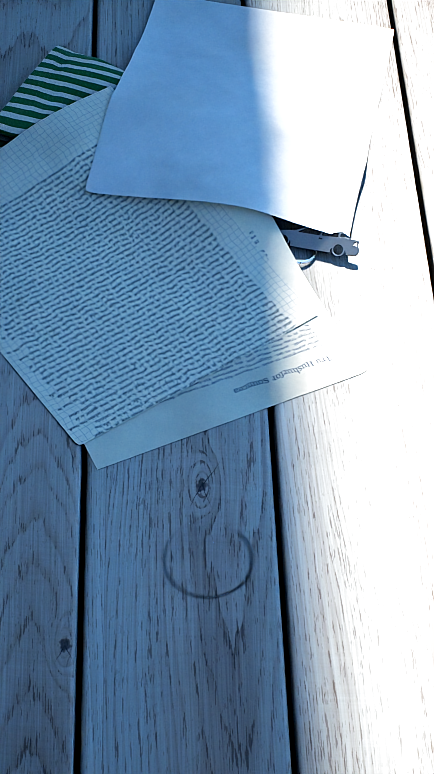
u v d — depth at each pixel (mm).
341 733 966
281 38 1373
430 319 1178
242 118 1262
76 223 1223
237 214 1211
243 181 1222
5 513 1058
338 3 1407
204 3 1400
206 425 1109
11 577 1027
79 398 1119
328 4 1406
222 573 1034
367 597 1027
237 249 1204
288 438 1105
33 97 1279
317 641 1005
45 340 1151
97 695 977
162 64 1328
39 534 1049
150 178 1230
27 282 1186
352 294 1191
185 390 1128
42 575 1029
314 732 966
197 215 1214
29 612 1011
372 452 1100
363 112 1316
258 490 1076
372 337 1165
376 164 1280
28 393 1122
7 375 1132
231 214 1211
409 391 1134
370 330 1169
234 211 1212
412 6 1408
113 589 1024
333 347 1157
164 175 1230
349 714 974
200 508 1066
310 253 1216
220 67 1327
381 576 1037
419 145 1296
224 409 1118
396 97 1332
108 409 1114
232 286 1189
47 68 1302
